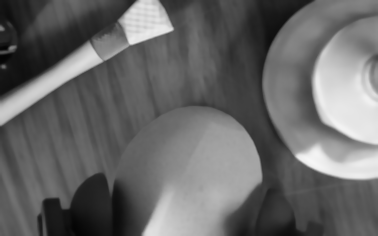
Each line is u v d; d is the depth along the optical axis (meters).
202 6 0.244
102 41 0.239
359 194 0.236
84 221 0.189
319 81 0.186
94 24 0.253
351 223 0.237
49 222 0.182
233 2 0.242
